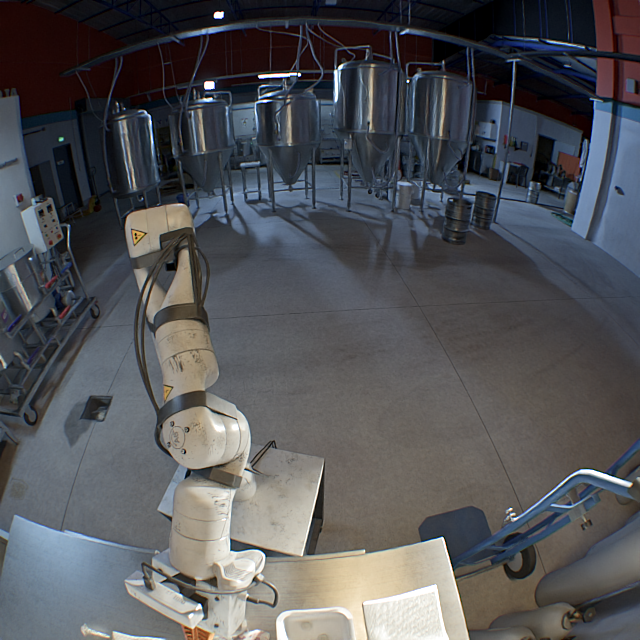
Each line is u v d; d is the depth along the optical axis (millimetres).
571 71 5791
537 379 2025
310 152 4664
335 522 1337
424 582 457
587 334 2434
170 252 377
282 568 497
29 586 314
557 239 4639
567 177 8182
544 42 4214
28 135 4407
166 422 297
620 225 3946
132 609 372
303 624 397
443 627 367
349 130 4230
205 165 4332
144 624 351
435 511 1346
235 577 250
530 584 916
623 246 3968
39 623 244
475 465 1536
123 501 1332
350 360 2266
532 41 4681
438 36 3068
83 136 6696
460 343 2391
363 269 3386
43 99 4477
